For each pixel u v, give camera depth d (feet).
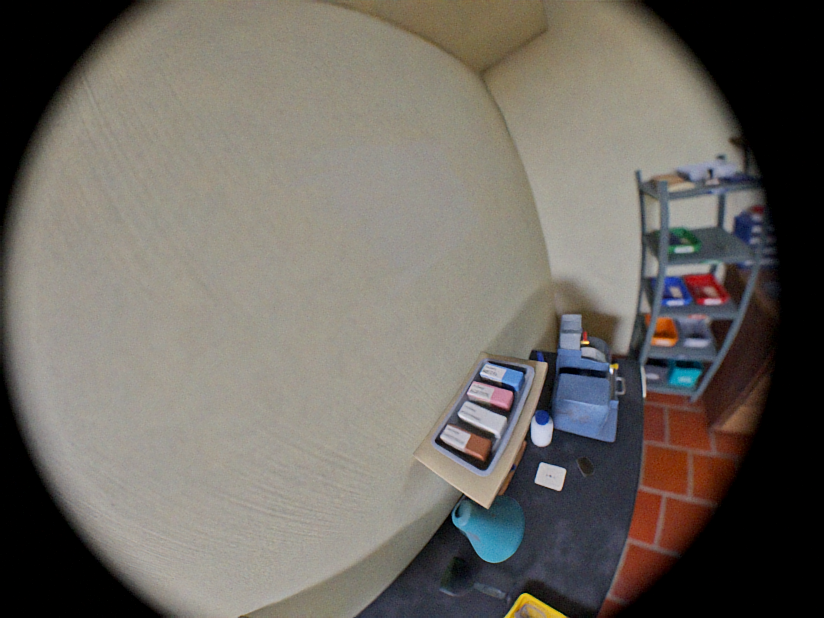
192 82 0.332
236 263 0.509
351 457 0.717
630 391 1.141
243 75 0.436
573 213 2.680
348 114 0.734
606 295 2.894
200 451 0.391
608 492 0.694
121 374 0.282
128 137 0.251
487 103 2.064
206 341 0.450
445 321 1.102
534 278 2.484
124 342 0.298
